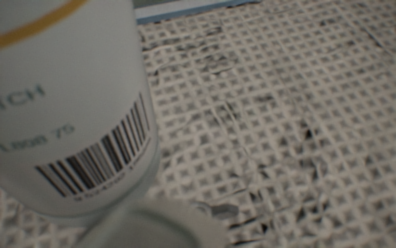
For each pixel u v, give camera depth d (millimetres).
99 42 72
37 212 123
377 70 186
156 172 146
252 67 187
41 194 103
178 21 209
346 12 212
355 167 153
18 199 115
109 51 76
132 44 88
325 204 143
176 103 174
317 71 185
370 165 154
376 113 170
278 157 156
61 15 60
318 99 175
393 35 201
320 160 155
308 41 198
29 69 63
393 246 134
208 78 183
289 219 140
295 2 218
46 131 78
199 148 159
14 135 75
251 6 216
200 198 145
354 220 140
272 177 151
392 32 202
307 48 195
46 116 74
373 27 204
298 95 176
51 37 61
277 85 180
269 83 181
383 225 138
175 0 225
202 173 152
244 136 163
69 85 71
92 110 82
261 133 164
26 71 63
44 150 83
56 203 110
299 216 141
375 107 172
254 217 141
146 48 196
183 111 171
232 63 189
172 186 149
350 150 158
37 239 136
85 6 64
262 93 177
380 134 163
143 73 103
